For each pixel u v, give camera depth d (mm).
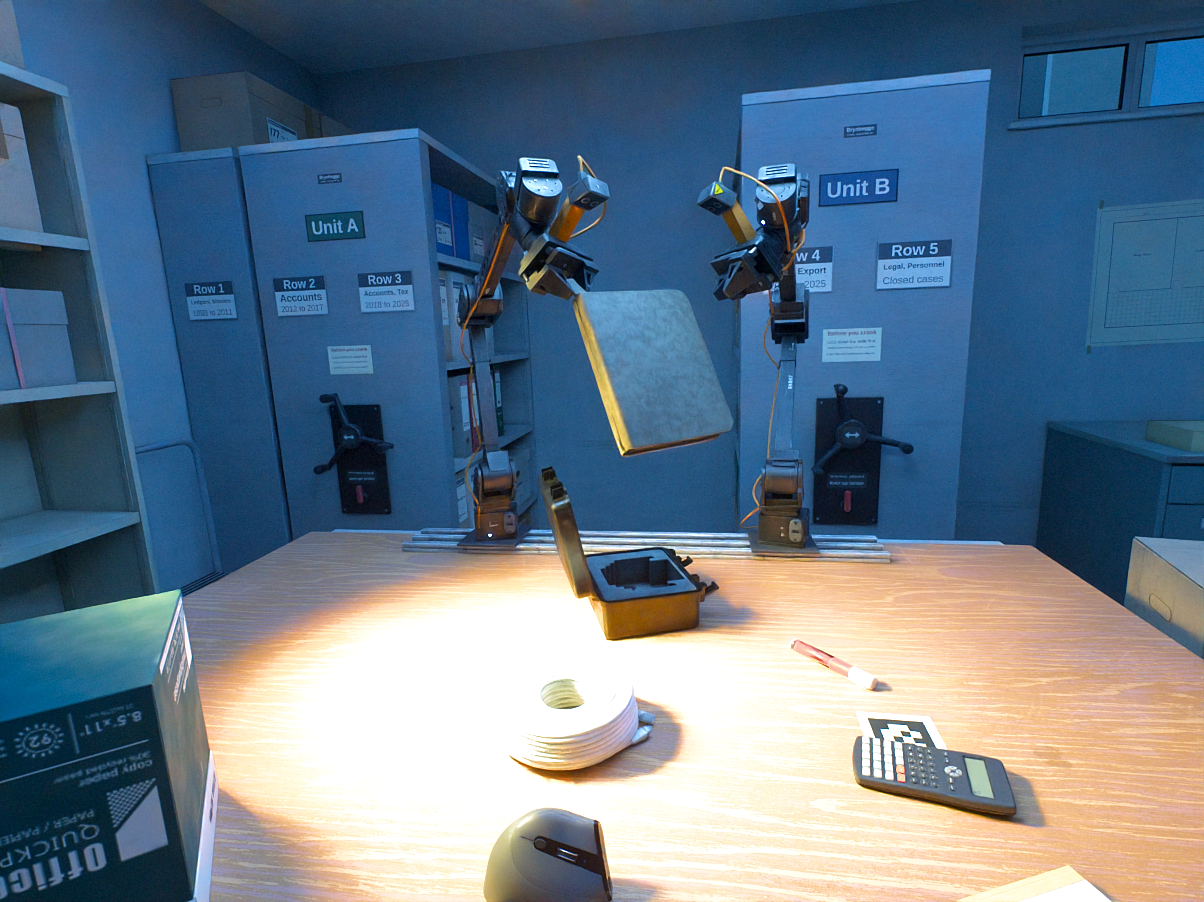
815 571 1235
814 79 2724
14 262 1684
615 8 2579
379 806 654
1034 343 2772
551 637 1005
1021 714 768
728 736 746
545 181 864
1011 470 2893
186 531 2352
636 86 2859
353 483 2262
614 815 631
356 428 2164
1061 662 880
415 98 3050
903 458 1911
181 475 2330
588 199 842
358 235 2084
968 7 2572
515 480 1378
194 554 2388
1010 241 2711
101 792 459
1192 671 846
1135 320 2681
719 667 898
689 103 2833
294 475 2314
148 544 1798
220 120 2236
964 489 2947
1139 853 564
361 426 2211
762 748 723
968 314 1800
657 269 3003
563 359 3174
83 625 567
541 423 3262
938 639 955
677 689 847
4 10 1463
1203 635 1046
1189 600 1091
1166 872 544
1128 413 2759
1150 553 1233
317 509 2325
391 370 2161
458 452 2385
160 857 485
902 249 1797
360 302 2130
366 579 1277
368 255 2094
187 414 2357
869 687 825
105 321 1672
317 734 778
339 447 2192
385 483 2238
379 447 2093
